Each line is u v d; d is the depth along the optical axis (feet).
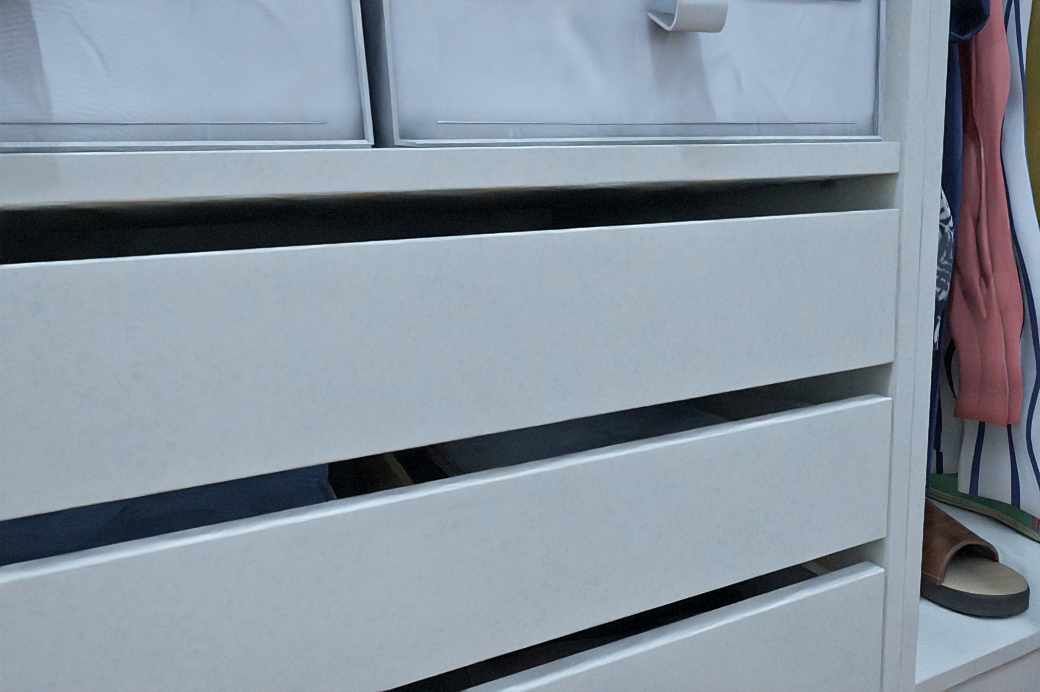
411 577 1.275
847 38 1.537
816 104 1.535
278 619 1.190
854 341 1.625
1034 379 1.903
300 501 1.487
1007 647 2.050
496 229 3.286
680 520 1.500
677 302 1.415
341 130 1.159
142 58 1.044
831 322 1.588
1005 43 1.806
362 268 1.159
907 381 1.710
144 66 1.045
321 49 1.126
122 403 1.049
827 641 1.739
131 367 1.047
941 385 2.231
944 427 2.242
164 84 1.057
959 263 1.949
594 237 1.320
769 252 1.489
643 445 1.455
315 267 1.130
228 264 1.078
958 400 1.992
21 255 2.577
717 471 1.521
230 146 1.087
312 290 1.133
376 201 1.508
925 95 1.595
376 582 1.250
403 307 1.196
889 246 1.624
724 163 1.422
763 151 1.456
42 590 1.044
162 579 1.108
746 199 2.109
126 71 1.037
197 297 1.068
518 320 1.283
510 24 1.250
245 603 1.164
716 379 1.483
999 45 1.812
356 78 1.162
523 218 3.331
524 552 1.360
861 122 1.588
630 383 1.399
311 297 1.134
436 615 1.306
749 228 1.459
